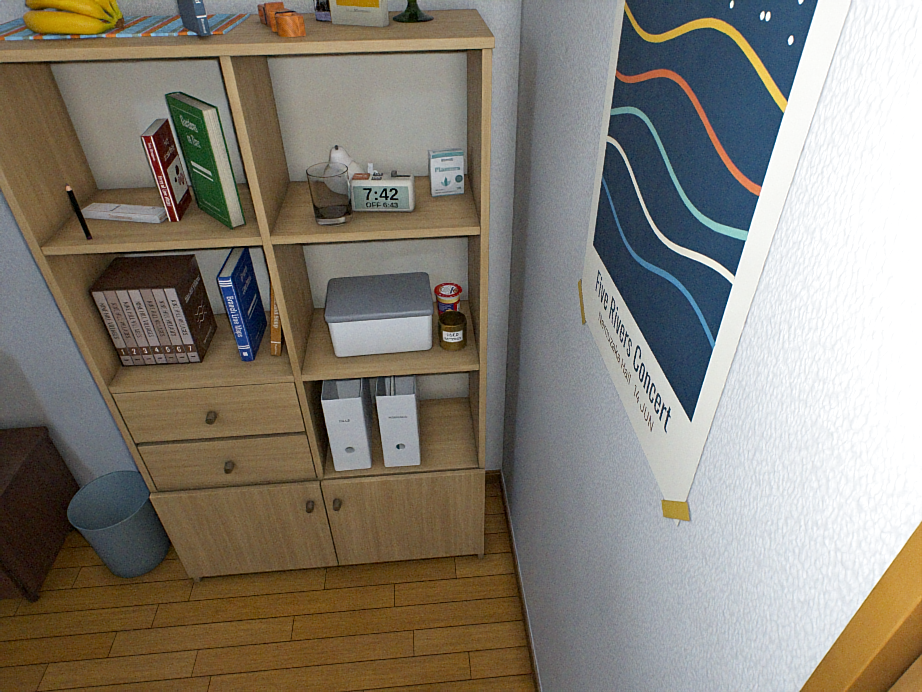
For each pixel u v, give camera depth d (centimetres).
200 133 114.3
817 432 38.9
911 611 30.9
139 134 135.1
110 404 143.2
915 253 30.4
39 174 119.7
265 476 162.8
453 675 165.2
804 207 38.8
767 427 44.6
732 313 48.3
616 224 75.1
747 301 46.0
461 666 167.1
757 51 42.7
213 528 170.8
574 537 109.0
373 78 132.4
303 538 177.0
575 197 94.2
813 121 37.5
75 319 129.1
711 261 51.3
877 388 33.5
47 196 121.9
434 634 174.4
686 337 57.1
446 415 184.3
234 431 152.1
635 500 74.8
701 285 53.4
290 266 138.9
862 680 35.5
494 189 152.1
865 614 34.1
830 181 36.3
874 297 33.3
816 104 36.9
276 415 150.1
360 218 127.8
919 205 30.0
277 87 131.8
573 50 90.2
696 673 59.9
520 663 167.6
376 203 128.4
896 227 31.5
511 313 169.2
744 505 48.6
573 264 97.9
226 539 174.2
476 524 180.3
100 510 190.5
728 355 49.4
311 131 138.0
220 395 144.7
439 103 136.8
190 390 143.0
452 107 137.6
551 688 142.1
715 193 49.9
